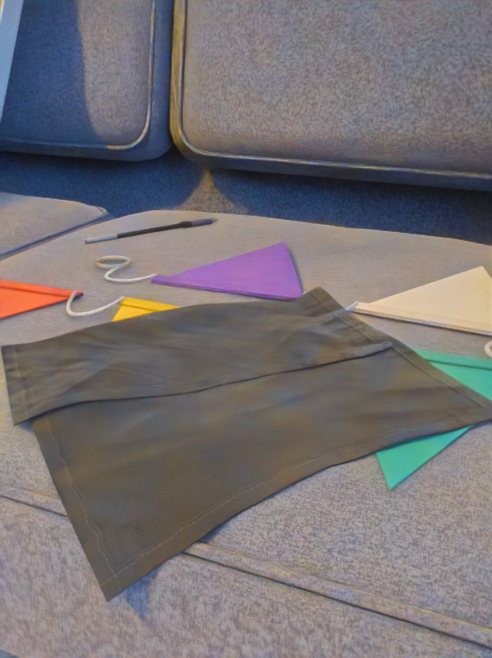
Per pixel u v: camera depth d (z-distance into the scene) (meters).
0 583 0.344
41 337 0.460
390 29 0.735
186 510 0.308
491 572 0.272
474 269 0.578
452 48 0.712
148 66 0.898
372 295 0.527
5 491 0.336
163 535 0.304
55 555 0.320
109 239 0.659
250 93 0.818
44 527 0.321
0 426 0.366
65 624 0.334
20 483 0.341
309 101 0.787
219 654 0.299
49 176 1.105
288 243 0.664
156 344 0.430
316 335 0.432
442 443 0.332
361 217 0.928
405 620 0.267
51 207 0.821
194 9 0.846
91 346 0.426
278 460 0.320
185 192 1.014
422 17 0.720
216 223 0.720
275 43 0.794
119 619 0.317
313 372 0.400
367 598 0.272
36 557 0.326
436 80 0.726
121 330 0.442
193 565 0.295
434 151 0.758
